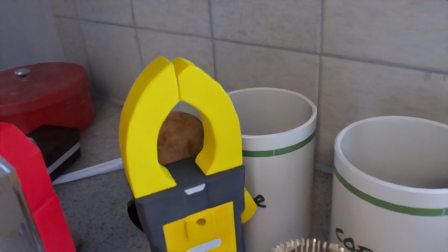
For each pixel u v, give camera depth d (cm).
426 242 24.7
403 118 31.1
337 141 28.5
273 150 30.6
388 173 33.7
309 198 35.3
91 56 69.5
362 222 26.2
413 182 33.1
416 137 31.3
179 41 54.1
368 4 36.5
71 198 45.8
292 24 42.2
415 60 35.9
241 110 39.3
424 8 33.7
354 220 26.8
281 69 45.5
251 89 38.5
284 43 43.8
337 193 28.1
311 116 32.5
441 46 34.1
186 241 26.2
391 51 36.9
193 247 26.7
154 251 26.7
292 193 33.2
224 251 28.1
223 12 47.3
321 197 42.8
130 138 22.2
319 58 41.9
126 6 58.1
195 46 52.6
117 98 69.8
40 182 21.5
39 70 63.8
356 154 32.2
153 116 22.3
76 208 44.1
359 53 38.9
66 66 64.9
